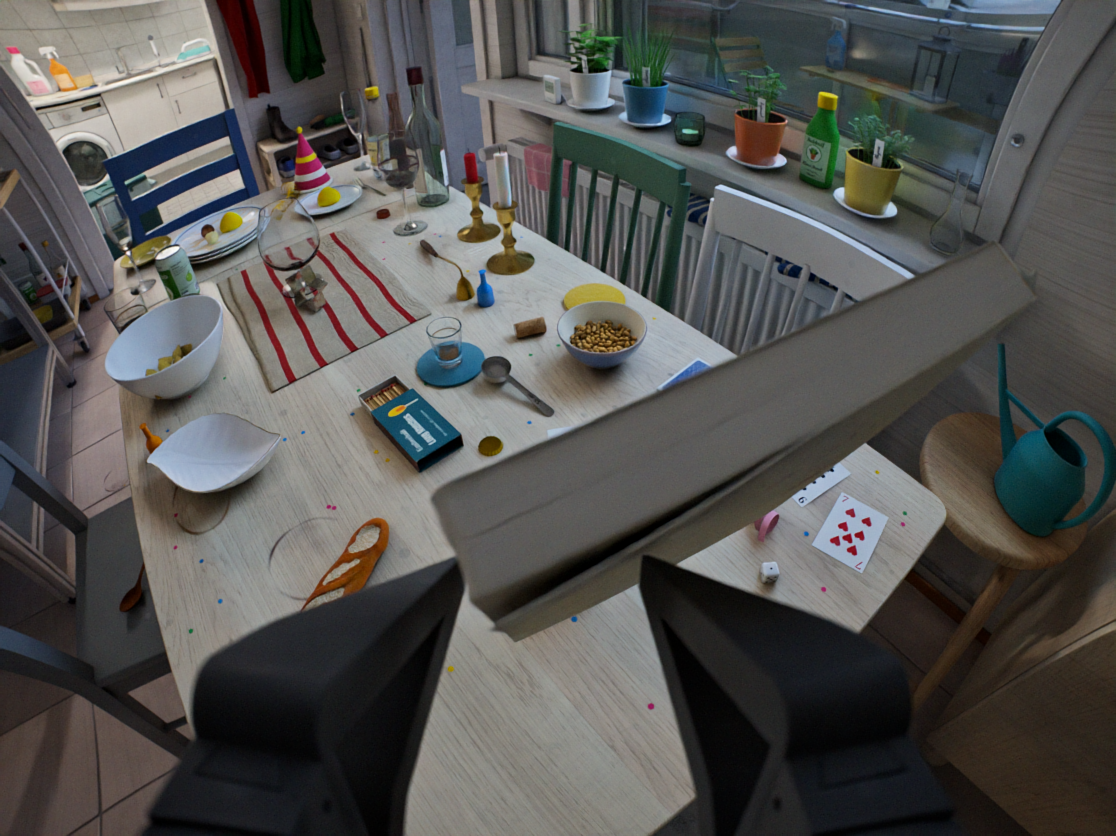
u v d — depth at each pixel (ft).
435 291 3.129
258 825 0.170
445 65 8.414
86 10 10.530
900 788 0.180
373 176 4.525
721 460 0.309
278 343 2.853
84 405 6.409
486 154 5.789
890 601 4.143
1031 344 2.689
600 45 4.152
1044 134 2.303
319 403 2.520
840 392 0.329
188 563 1.912
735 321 4.368
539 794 1.363
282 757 0.203
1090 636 1.819
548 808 1.333
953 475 2.488
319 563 1.921
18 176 6.633
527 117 5.753
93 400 6.472
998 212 2.652
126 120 10.952
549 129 5.565
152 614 2.720
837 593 1.739
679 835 1.612
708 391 0.326
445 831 1.287
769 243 2.881
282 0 7.462
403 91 8.488
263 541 1.989
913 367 0.339
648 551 0.457
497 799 1.355
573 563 0.323
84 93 10.049
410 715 0.332
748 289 4.092
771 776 0.215
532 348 2.723
